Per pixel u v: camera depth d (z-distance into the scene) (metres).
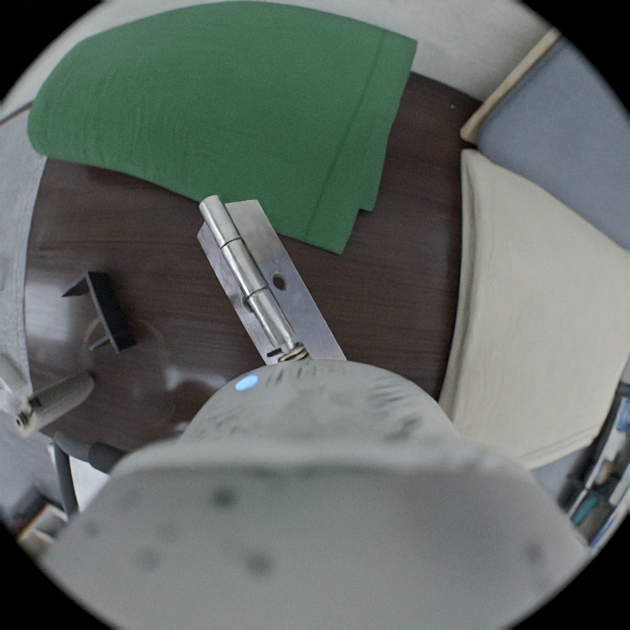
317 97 0.136
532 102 0.096
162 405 0.190
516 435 0.209
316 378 0.056
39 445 0.933
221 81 0.117
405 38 0.114
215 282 0.185
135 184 0.170
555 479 1.363
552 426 0.224
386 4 0.103
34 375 0.173
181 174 0.151
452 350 0.203
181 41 0.094
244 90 0.125
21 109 0.127
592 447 1.421
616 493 0.731
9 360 0.165
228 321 0.189
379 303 0.198
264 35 0.104
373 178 0.174
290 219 0.177
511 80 0.103
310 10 0.101
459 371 0.195
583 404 0.230
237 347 0.191
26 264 0.162
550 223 0.174
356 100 0.139
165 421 0.192
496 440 0.203
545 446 0.228
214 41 0.100
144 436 0.191
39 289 0.167
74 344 0.177
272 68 0.118
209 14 0.090
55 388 0.134
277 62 0.116
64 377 0.178
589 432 0.248
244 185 0.163
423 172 0.191
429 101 0.184
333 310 0.195
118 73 0.090
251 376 0.063
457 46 0.128
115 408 0.186
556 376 0.213
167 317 0.184
